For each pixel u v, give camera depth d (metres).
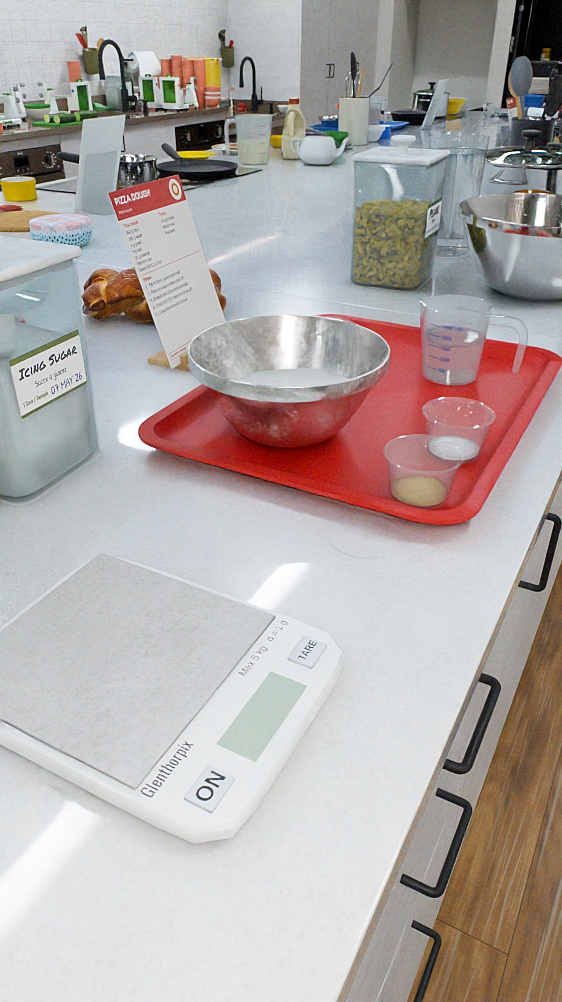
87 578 0.532
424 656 0.491
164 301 0.892
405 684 0.470
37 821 0.387
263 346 0.801
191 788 0.383
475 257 1.168
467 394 0.843
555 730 1.623
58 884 0.358
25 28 4.298
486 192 1.528
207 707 0.433
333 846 0.375
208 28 5.757
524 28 6.741
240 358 0.791
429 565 0.576
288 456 0.717
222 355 0.774
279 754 0.404
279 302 1.155
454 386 0.863
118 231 1.584
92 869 0.364
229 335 0.780
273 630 0.489
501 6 6.357
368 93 7.089
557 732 1.618
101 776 0.392
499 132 3.319
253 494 0.666
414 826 0.401
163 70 5.116
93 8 4.703
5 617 0.524
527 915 1.279
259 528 0.620
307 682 0.449
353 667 0.482
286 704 0.434
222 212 1.761
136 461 0.718
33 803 0.396
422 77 7.547
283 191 2.008
